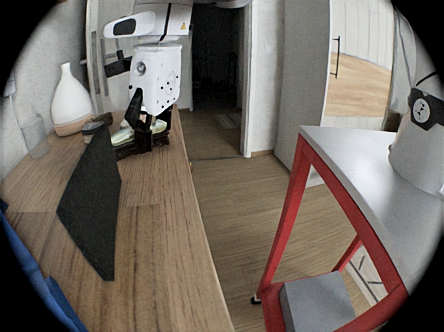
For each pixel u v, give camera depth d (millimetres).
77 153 344
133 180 274
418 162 205
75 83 407
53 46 445
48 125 487
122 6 741
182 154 342
